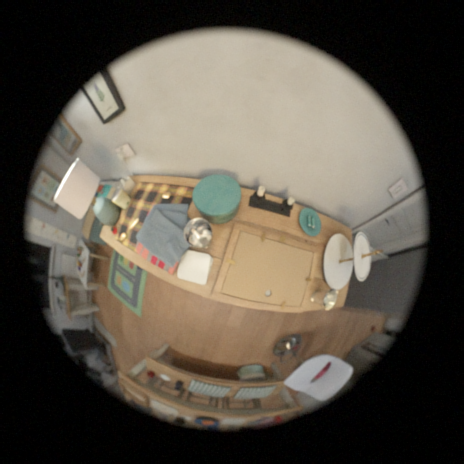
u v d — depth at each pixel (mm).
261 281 373
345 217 413
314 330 848
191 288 381
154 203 483
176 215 440
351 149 141
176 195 484
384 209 178
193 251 406
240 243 412
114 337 708
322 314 916
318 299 300
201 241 424
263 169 392
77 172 130
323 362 252
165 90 125
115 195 397
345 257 362
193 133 300
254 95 144
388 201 135
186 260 397
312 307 336
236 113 211
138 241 399
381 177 111
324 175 292
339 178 261
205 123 258
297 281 365
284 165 339
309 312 957
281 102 140
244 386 344
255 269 385
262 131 248
